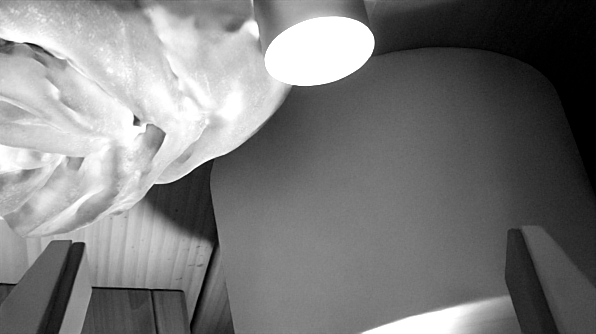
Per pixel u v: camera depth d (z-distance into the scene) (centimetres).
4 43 32.0
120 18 32.8
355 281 38.8
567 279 15.5
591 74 46.7
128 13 33.0
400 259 38.6
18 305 15.3
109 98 35.0
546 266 15.8
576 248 40.0
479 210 39.3
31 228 40.6
